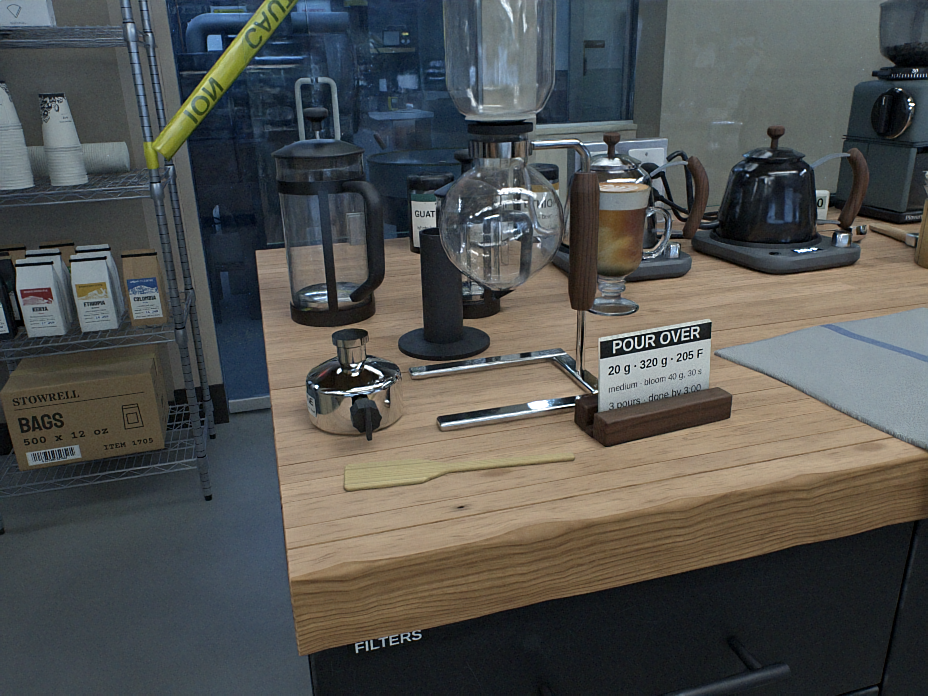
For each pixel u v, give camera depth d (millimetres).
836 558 588
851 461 536
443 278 745
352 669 493
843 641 624
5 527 2177
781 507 518
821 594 597
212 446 2617
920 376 669
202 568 1967
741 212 1058
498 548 462
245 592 1871
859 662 639
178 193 2487
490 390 673
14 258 2217
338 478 535
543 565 477
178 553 2032
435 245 734
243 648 1687
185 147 2448
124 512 2233
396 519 484
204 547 2055
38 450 2177
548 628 529
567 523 476
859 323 802
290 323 872
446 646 509
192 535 2111
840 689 644
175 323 2081
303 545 460
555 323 844
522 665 533
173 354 2657
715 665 590
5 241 2393
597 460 548
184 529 2140
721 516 505
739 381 676
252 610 1807
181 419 2736
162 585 1906
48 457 2192
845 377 672
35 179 2359
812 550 577
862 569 600
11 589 1909
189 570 1961
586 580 491
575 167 1283
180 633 1739
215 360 2706
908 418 592
